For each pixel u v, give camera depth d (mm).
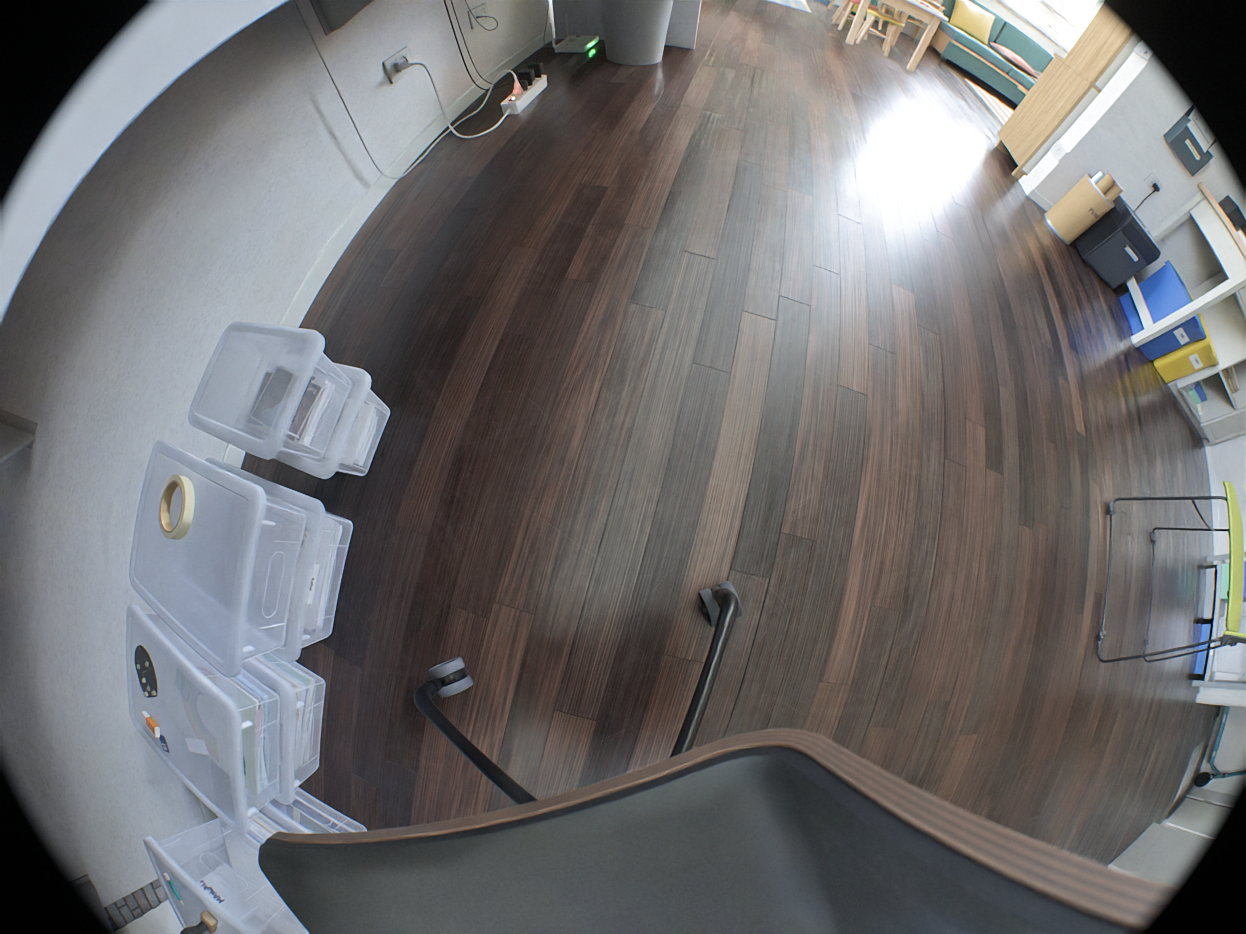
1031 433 691
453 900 137
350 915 122
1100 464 686
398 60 517
